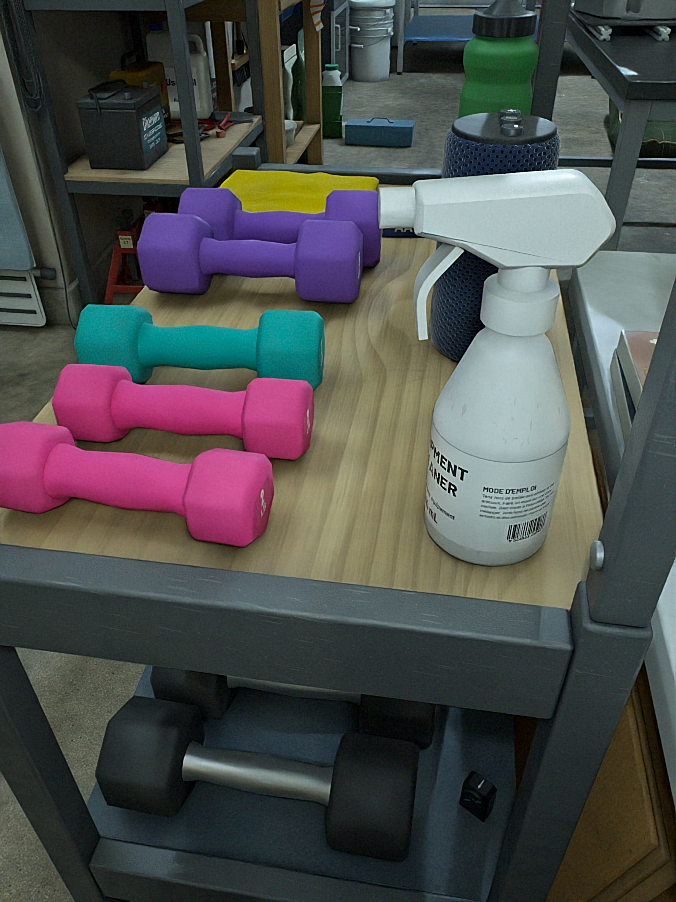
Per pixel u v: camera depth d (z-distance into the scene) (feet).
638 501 0.901
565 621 1.127
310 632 1.168
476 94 2.396
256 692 2.393
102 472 1.298
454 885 1.923
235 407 1.456
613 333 2.451
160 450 1.551
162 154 7.308
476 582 1.244
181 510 1.280
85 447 1.563
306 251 1.916
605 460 2.104
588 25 4.747
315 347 1.591
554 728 1.209
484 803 1.998
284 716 2.322
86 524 1.373
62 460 1.321
